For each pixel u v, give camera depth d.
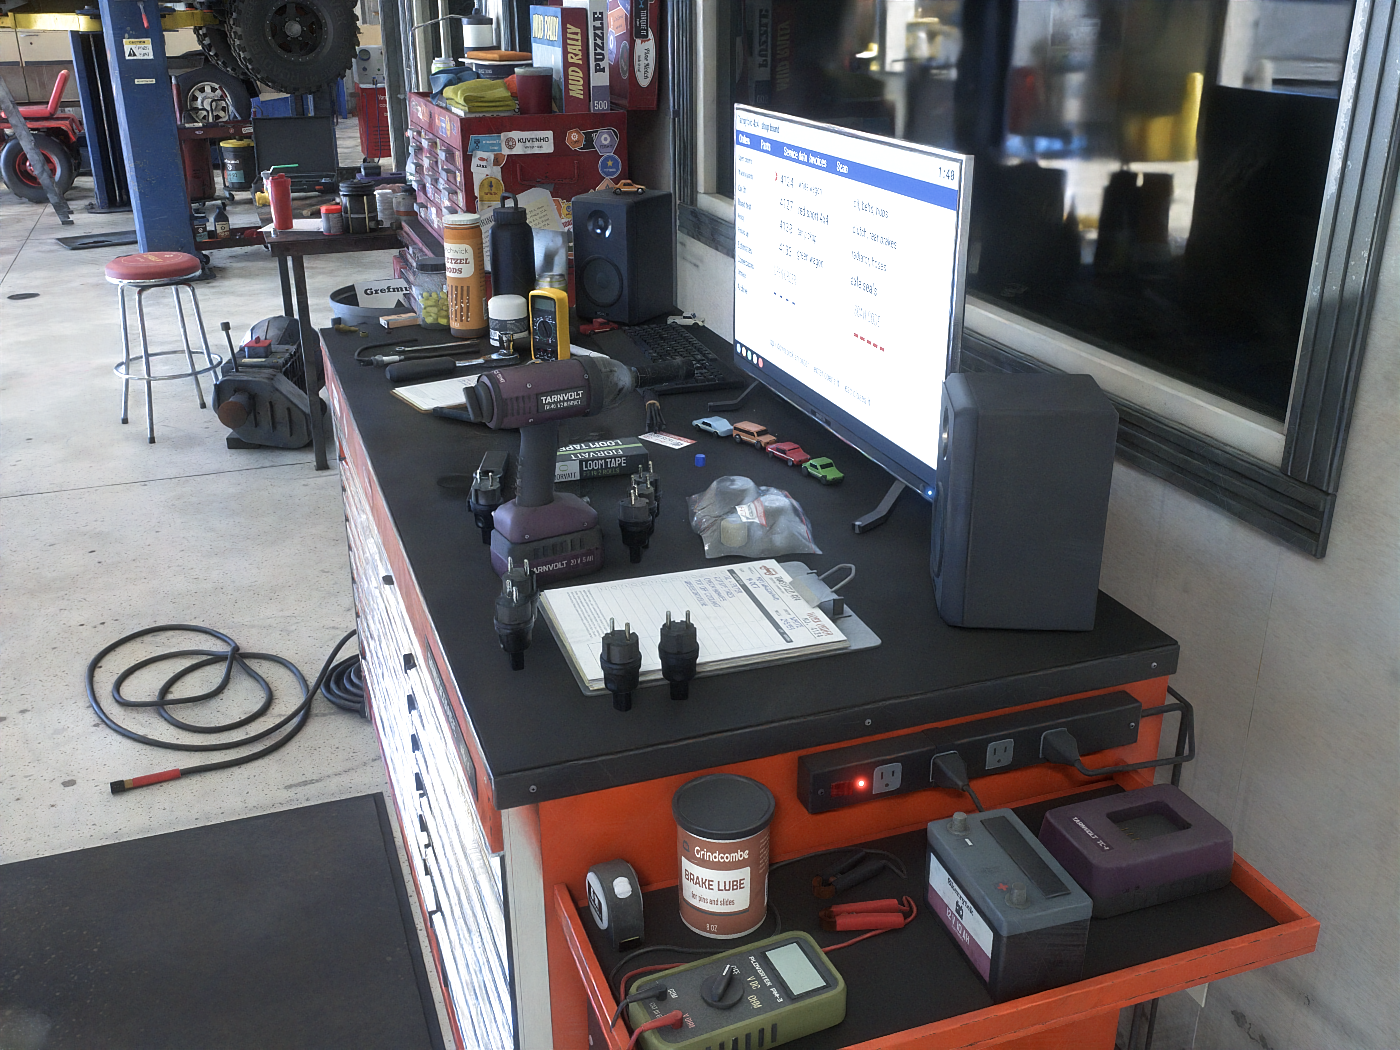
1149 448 1.896
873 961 1.219
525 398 1.504
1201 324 5.056
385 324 2.767
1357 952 1.672
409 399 2.278
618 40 3.923
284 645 3.758
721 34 3.443
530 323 2.477
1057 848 1.308
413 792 2.192
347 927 2.635
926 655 1.427
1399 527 1.523
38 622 3.900
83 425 5.611
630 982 1.195
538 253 2.771
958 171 1.526
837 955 1.227
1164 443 1.872
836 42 4.176
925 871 1.277
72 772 3.163
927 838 1.261
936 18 4.260
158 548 4.400
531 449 1.554
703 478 1.931
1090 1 4.420
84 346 6.812
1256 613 1.762
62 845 2.897
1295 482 1.646
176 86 10.293
